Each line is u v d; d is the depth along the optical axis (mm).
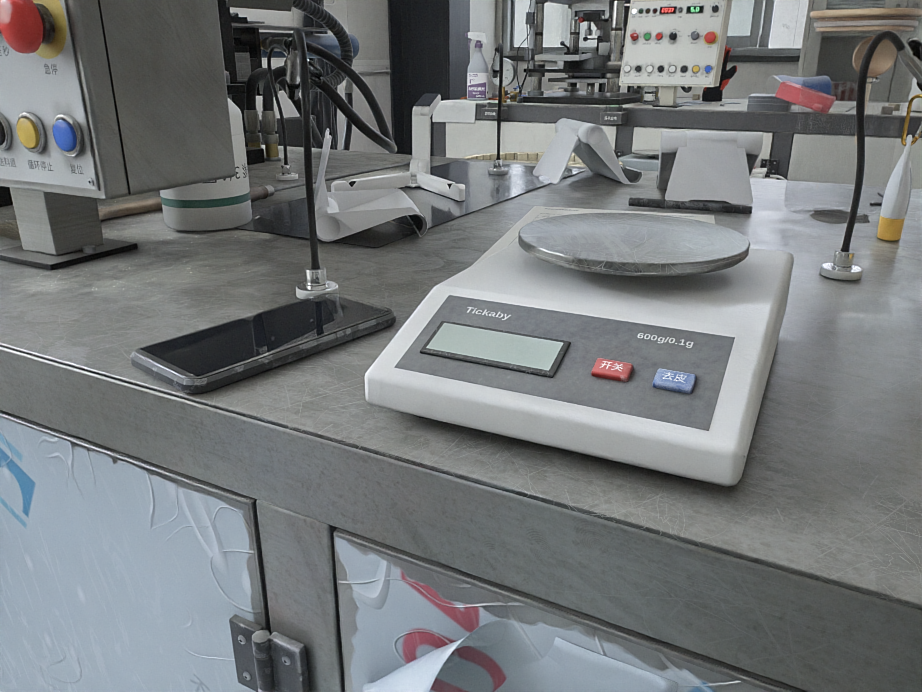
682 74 2619
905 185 712
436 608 360
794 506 302
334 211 736
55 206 650
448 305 398
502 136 2939
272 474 387
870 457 339
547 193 997
